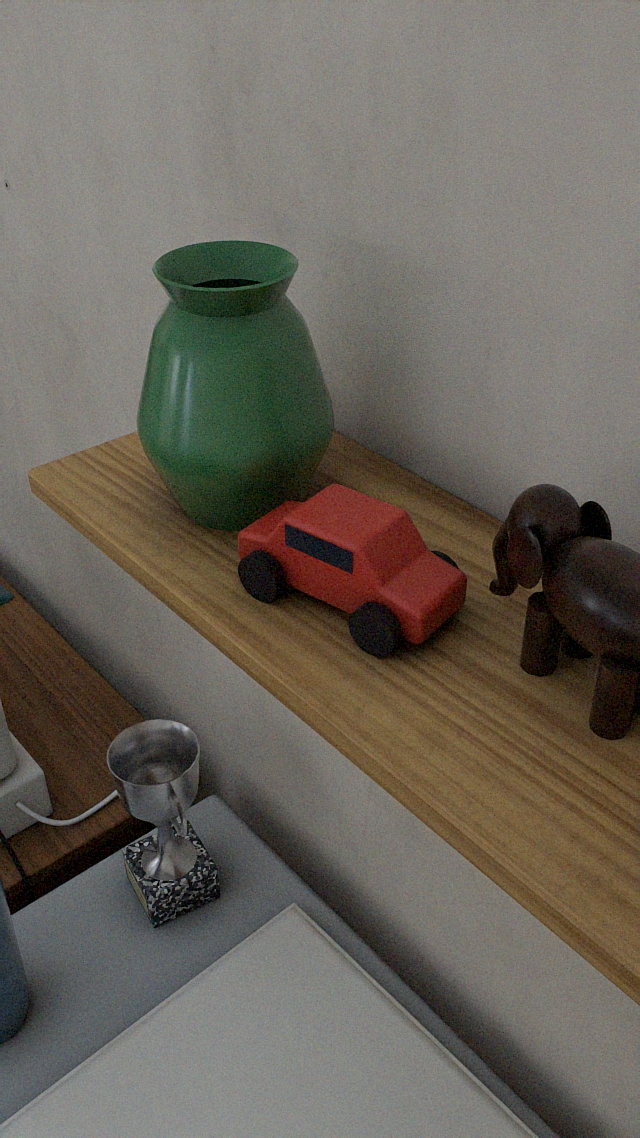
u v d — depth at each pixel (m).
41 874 1.164
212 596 0.642
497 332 0.649
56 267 1.109
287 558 0.618
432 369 0.709
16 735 1.331
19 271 1.189
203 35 0.763
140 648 1.356
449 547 0.684
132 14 0.822
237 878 1.144
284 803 1.187
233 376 0.627
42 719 1.355
